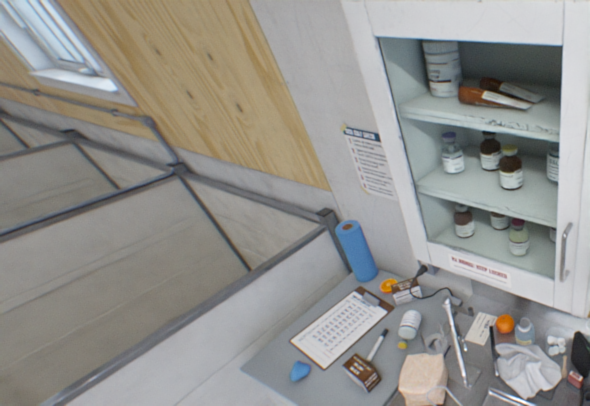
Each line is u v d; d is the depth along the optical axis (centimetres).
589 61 45.0
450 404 105.7
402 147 70.0
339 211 155.7
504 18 46.7
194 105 159.2
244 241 219.7
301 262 148.2
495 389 106.9
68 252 173.3
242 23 114.6
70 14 159.5
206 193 201.1
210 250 222.9
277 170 159.9
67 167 246.3
